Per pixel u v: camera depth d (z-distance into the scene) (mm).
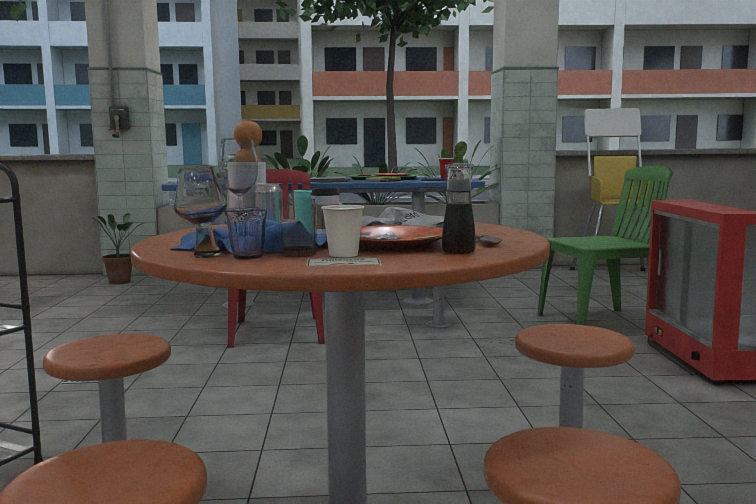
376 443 2226
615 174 5001
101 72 4944
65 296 4467
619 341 1777
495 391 2684
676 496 1015
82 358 1677
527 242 1440
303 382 2804
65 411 2525
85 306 4181
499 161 5249
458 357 3115
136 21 4913
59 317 3918
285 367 2995
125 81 4962
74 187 5149
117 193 5076
